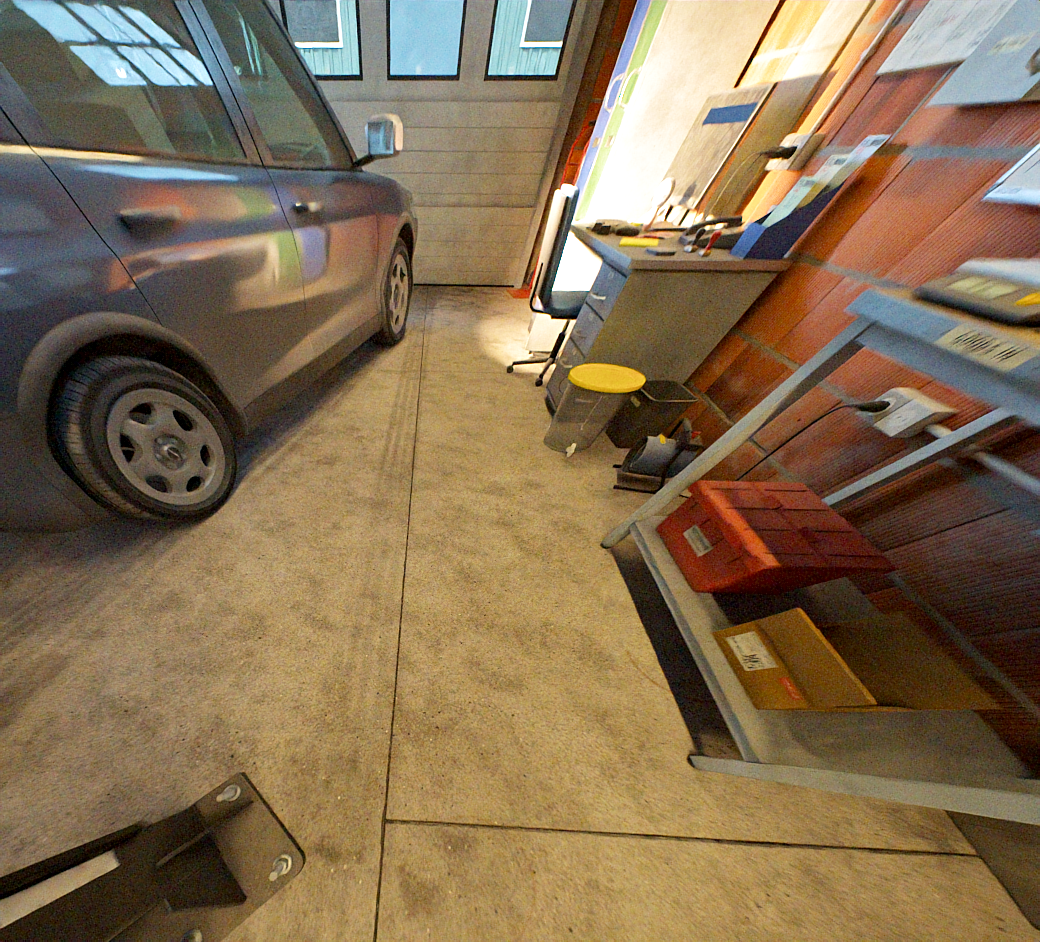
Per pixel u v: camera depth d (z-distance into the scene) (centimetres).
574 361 163.7
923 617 84.0
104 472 92.2
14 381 68.6
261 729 87.9
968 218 81.6
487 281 361.1
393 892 68.8
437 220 319.1
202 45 86.9
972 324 43.7
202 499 129.2
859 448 98.7
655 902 68.0
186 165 87.5
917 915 67.0
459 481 153.3
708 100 138.3
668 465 133.0
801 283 117.1
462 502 144.3
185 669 97.9
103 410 86.2
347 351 192.9
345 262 157.7
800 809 77.7
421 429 181.4
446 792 79.5
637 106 153.1
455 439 175.3
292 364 151.3
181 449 117.6
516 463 162.2
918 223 90.1
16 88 60.7
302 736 86.9
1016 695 70.6
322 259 141.7
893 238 94.8
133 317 82.8
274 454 166.2
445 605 111.9
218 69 91.1
